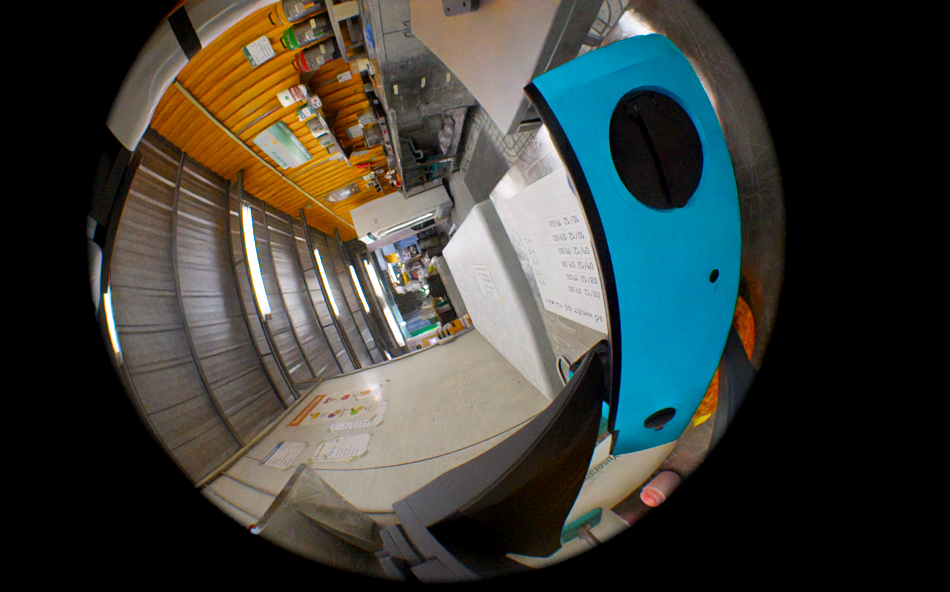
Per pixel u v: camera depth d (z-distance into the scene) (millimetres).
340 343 3285
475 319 1182
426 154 3409
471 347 1207
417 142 2968
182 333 629
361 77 1493
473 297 965
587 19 77
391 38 786
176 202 832
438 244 6406
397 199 3861
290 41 721
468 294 1074
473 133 2091
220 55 532
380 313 5972
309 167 2407
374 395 941
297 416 764
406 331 7510
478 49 176
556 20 81
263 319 1405
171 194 794
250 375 1140
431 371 1070
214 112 909
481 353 1066
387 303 6083
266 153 1739
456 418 581
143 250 429
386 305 6029
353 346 3742
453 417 592
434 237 6440
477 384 769
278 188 2394
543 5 77
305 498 103
